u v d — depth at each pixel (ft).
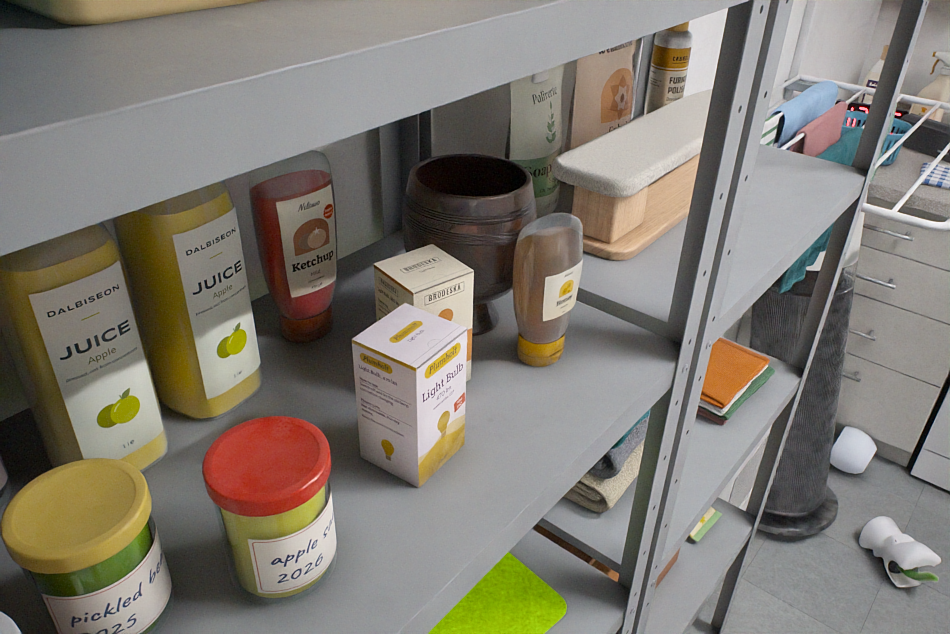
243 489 1.476
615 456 3.365
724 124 2.118
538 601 3.120
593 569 3.269
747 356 4.357
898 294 7.122
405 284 2.038
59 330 1.639
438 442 1.938
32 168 0.689
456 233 2.199
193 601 1.642
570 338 2.520
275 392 2.243
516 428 2.139
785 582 6.747
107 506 1.431
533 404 2.229
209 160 0.830
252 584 1.621
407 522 1.842
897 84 3.523
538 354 2.353
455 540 1.800
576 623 3.046
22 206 0.695
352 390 2.261
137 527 1.419
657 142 3.083
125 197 0.769
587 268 2.921
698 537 4.977
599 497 3.490
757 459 6.213
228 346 2.063
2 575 1.684
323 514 1.585
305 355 2.401
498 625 3.021
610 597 3.153
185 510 1.855
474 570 1.784
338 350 2.428
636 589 3.094
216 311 1.985
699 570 4.813
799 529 6.947
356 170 2.930
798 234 3.216
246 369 2.154
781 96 6.648
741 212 2.364
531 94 2.984
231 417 2.145
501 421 2.162
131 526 1.402
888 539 6.785
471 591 3.151
